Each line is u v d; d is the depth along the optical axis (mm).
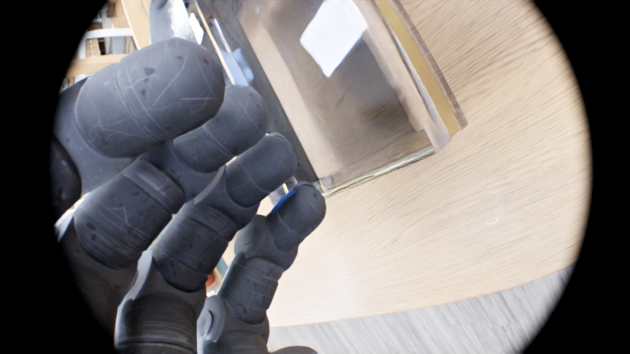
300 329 2031
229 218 84
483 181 194
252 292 85
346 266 330
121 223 52
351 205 294
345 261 328
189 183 67
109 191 52
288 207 94
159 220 60
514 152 174
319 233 347
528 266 185
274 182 87
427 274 253
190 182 67
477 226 207
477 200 202
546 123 154
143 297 61
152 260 69
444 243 231
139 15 796
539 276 180
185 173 65
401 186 245
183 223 76
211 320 79
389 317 1322
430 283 253
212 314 81
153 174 58
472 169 198
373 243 289
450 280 237
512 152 175
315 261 371
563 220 160
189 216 78
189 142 62
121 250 52
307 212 92
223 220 82
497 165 184
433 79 157
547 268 174
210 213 80
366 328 1474
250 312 83
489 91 174
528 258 184
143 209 55
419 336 1219
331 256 344
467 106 187
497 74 167
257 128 66
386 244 277
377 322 1395
